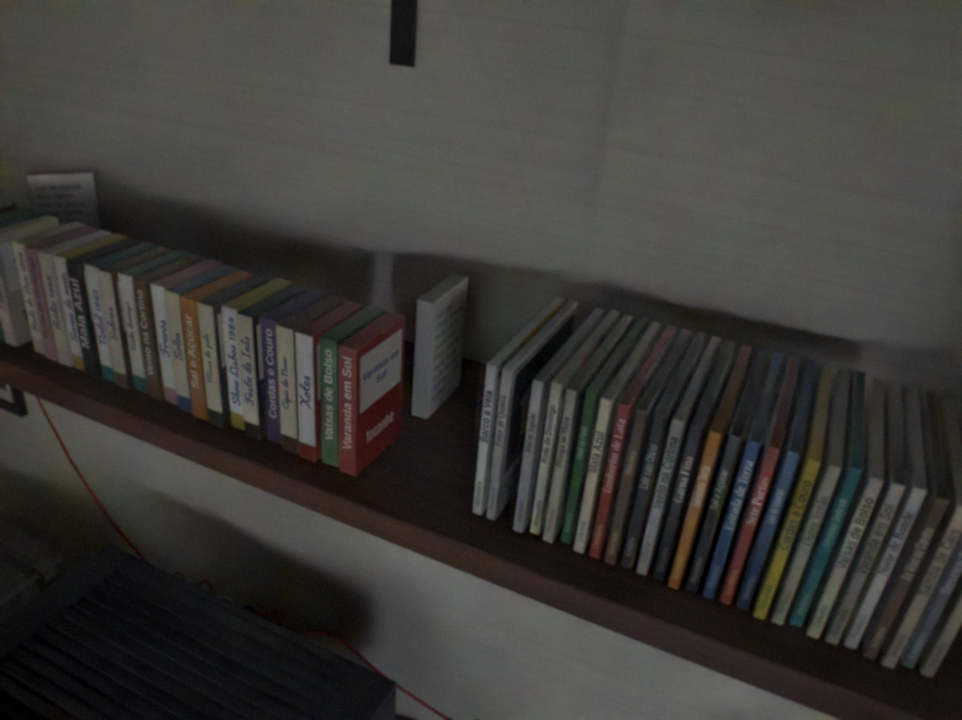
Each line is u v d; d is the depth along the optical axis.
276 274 0.845
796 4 0.532
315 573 1.029
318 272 0.818
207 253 0.878
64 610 0.861
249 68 0.752
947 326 0.572
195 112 0.804
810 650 0.459
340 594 1.024
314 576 1.033
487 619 0.919
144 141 0.852
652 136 0.611
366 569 0.980
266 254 0.840
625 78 0.603
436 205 0.723
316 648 0.844
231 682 0.796
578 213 0.665
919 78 0.517
